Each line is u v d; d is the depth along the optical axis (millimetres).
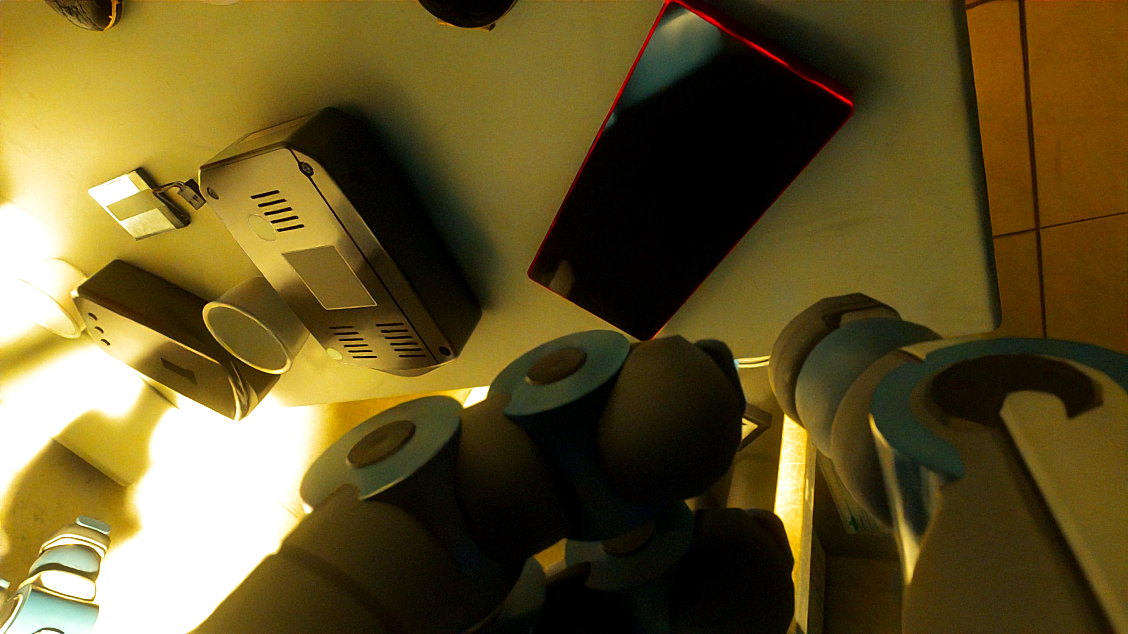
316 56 214
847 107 155
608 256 218
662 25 157
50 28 251
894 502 67
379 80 212
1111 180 946
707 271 207
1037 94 901
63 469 460
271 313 308
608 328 260
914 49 150
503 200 230
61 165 319
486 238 248
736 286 220
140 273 364
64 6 222
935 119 160
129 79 256
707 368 73
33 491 444
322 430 646
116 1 217
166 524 512
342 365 364
